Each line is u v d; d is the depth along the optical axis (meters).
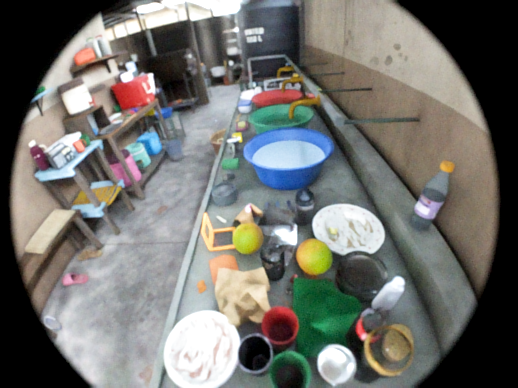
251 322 0.543
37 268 1.210
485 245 0.412
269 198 0.912
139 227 2.046
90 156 2.060
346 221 0.745
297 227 0.771
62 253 1.729
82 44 1.893
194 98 4.875
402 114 0.739
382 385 0.393
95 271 1.687
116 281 1.597
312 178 0.911
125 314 1.384
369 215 0.729
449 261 0.497
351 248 0.643
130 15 5.182
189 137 3.615
